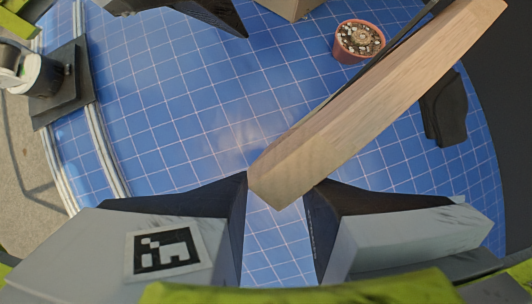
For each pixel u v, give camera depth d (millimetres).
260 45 359
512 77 268
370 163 360
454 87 343
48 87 284
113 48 354
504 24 232
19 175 1056
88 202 348
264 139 357
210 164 355
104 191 349
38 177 1061
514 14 205
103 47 353
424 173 362
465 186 364
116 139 352
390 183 360
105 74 353
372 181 360
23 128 1062
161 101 354
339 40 299
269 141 357
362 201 57
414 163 362
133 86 354
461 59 364
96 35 353
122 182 343
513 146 315
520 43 223
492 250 364
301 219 356
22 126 1062
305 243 356
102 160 330
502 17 228
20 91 241
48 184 1062
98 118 343
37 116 319
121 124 352
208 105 356
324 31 362
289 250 355
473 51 325
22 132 1062
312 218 75
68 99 310
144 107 354
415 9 368
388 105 74
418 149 362
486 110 357
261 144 357
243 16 360
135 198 56
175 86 355
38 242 1050
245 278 352
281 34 361
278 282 353
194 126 355
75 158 349
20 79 221
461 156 364
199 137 355
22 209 1051
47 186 1062
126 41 355
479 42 300
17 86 244
